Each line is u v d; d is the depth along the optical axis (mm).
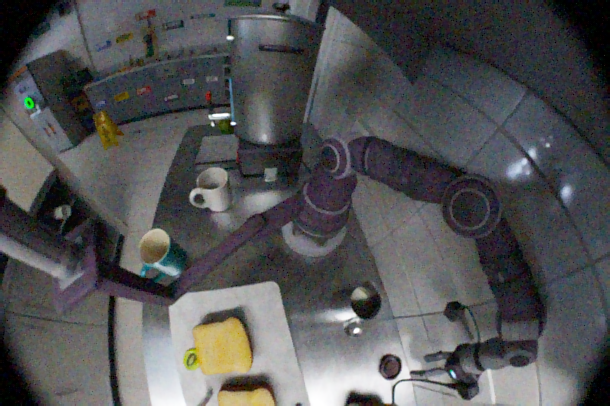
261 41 234
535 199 100
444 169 133
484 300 164
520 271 80
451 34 101
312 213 322
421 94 235
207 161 493
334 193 279
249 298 331
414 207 306
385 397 253
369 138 201
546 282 81
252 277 367
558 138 59
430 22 102
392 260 379
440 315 241
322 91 634
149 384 172
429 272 275
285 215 327
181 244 365
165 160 1610
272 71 293
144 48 1302
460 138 190
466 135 180
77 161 1254
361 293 344
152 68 1399
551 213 81
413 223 312
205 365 213
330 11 406
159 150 1678
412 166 156
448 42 131
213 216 426
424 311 280
